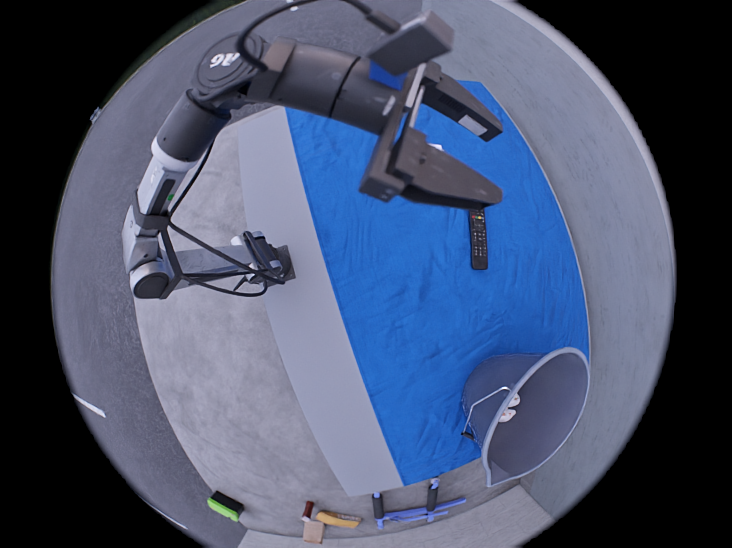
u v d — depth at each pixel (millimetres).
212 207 1446
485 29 502
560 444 293
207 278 351
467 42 695
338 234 622
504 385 366
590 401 601
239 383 1319
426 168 136
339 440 563
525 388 537
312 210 629
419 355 588
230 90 110
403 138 128
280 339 595
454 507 1173
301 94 122
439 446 556
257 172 646
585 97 306
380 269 612
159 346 1337
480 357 585
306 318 601
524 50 418
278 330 597
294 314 602
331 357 590
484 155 650
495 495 1169
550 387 441
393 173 130
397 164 123
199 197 1458
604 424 430
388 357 588
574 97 363
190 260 316
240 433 1275
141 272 186
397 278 609
